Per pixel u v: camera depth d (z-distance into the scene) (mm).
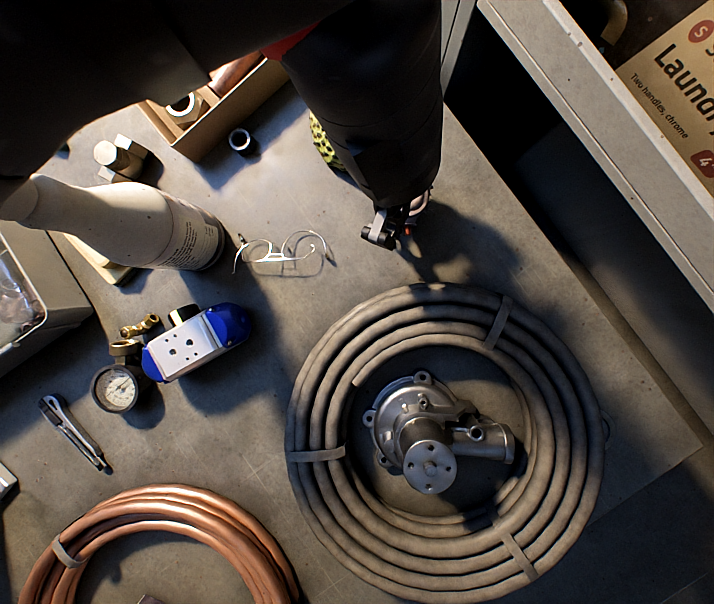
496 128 631
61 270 408
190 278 416
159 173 418
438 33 115
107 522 390
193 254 353
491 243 395
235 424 412
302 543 407
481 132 633
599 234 530
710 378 518
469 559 348
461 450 348
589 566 620
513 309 342
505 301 344
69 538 378
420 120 148
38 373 426
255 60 396
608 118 241
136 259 297
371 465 403
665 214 251
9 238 367
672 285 465
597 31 243
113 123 422
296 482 354
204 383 414
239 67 386
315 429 353
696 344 497
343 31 102
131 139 420
